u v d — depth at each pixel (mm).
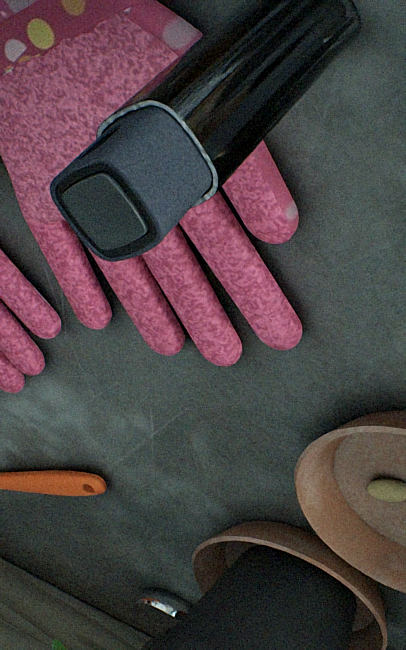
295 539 473
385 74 282
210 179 218
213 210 340
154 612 642
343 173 317
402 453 402
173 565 578
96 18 294
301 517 478
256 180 318
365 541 449
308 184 327
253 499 485
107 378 465
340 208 329
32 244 416
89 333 445
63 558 646
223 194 347
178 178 208
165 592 604
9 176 390
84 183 202
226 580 485
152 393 458
